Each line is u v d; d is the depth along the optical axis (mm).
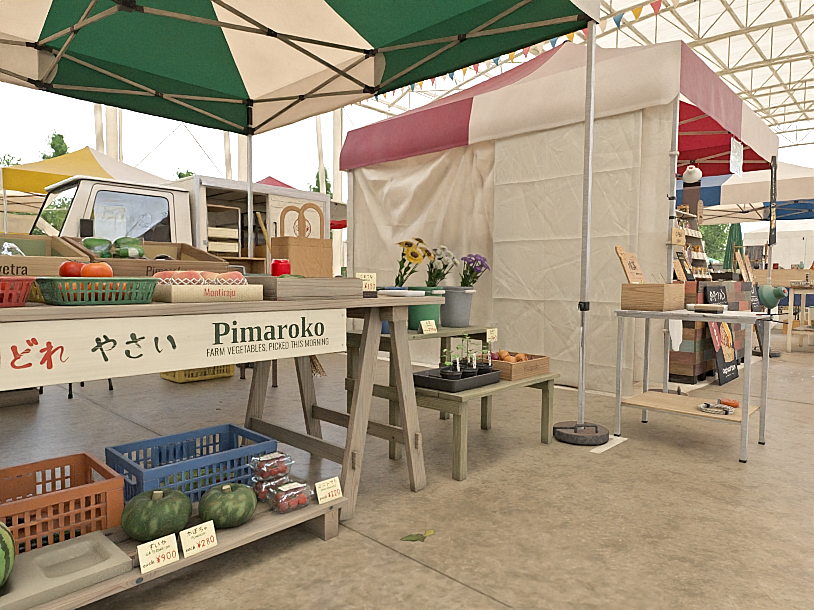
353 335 2417
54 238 1625
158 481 1576
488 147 4317
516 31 2827
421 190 4771
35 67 3498
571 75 3804
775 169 5432
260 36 3718
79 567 1234
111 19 3455
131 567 1228
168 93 4111
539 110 3903
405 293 1822
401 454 2319
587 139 2544
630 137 3494
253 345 1364
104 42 3625
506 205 4145
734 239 12027
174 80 4137
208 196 7616
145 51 3783
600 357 3692
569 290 3829
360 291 1632
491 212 4316
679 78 3340
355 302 1597
